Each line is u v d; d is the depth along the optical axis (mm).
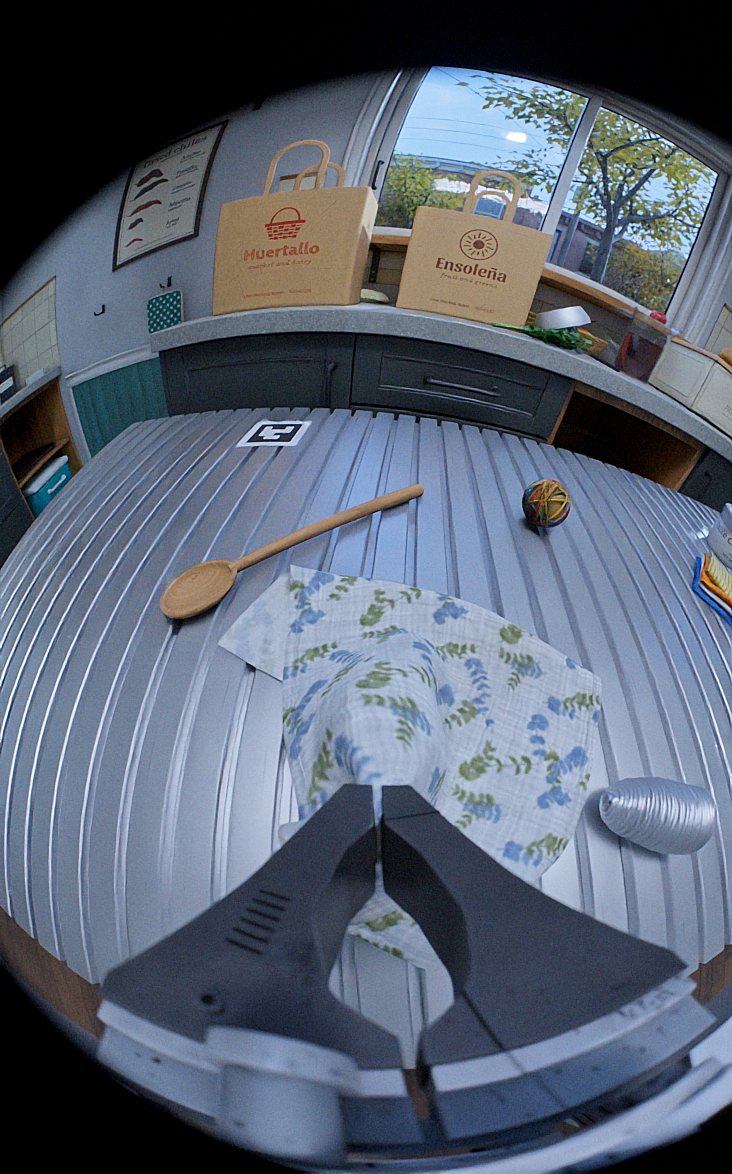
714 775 223
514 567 313
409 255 433
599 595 319
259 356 459
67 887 68
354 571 268
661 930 142
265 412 432
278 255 334
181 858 121
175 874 114
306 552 270
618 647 284
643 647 292
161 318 556
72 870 79
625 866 178
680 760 227
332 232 319
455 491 370
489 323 574
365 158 267
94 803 114
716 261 436
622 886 162
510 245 402
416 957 117
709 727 253
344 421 441
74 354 460
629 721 240
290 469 343
